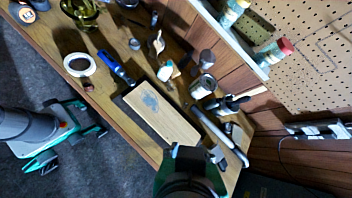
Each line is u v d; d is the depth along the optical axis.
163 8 0.671
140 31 0.678
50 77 1.190
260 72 0.451
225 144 0.639
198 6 0.442
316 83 0.438
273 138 0.760
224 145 0.635
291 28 0.391
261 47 0.475
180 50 0.747
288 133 0.670
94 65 0.497
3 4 0.465
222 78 0.717
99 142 1.164
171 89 0.626
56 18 0.524
